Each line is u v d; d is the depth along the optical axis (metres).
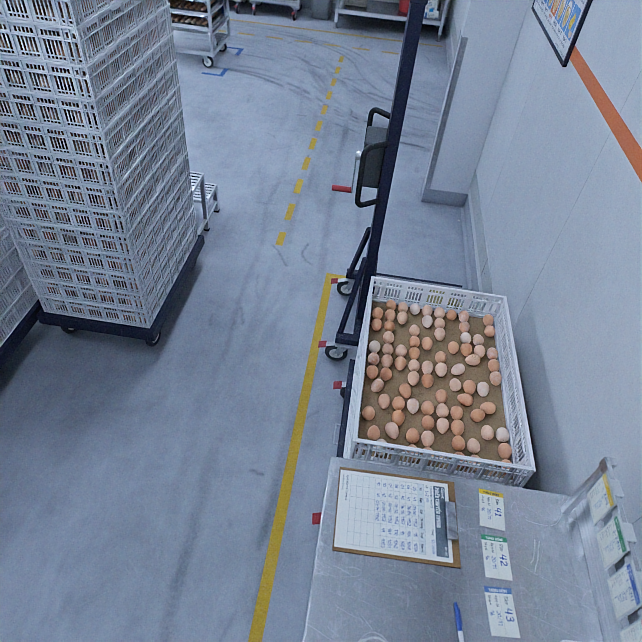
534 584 1.245
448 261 3.553
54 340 2.799
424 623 1.167
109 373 2.671
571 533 1.342
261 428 2.507
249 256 3.430
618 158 1.648
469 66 3.331
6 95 1.831
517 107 2.943
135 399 2.571
